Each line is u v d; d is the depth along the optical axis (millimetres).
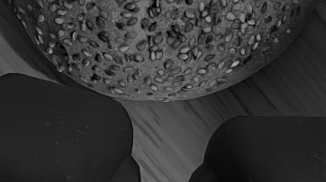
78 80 208
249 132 90
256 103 226
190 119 222
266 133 90
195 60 198
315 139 90
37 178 83
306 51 232
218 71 203
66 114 87
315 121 93
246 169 87
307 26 233
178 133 221
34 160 84
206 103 224
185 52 196
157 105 221
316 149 88
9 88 90
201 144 221
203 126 222
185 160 220
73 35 196
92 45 196
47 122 86
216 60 201
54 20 198
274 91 228
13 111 87
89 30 195
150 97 207
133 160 94
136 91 203
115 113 91
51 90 90
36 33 205
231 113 224
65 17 196
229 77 208
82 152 85
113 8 192
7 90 89
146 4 192
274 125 91
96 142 87
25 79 92
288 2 205
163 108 222
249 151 88
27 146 84
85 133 86
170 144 220
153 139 219
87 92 91
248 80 227
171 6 193
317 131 91
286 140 89
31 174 83
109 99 92
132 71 199
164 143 220
